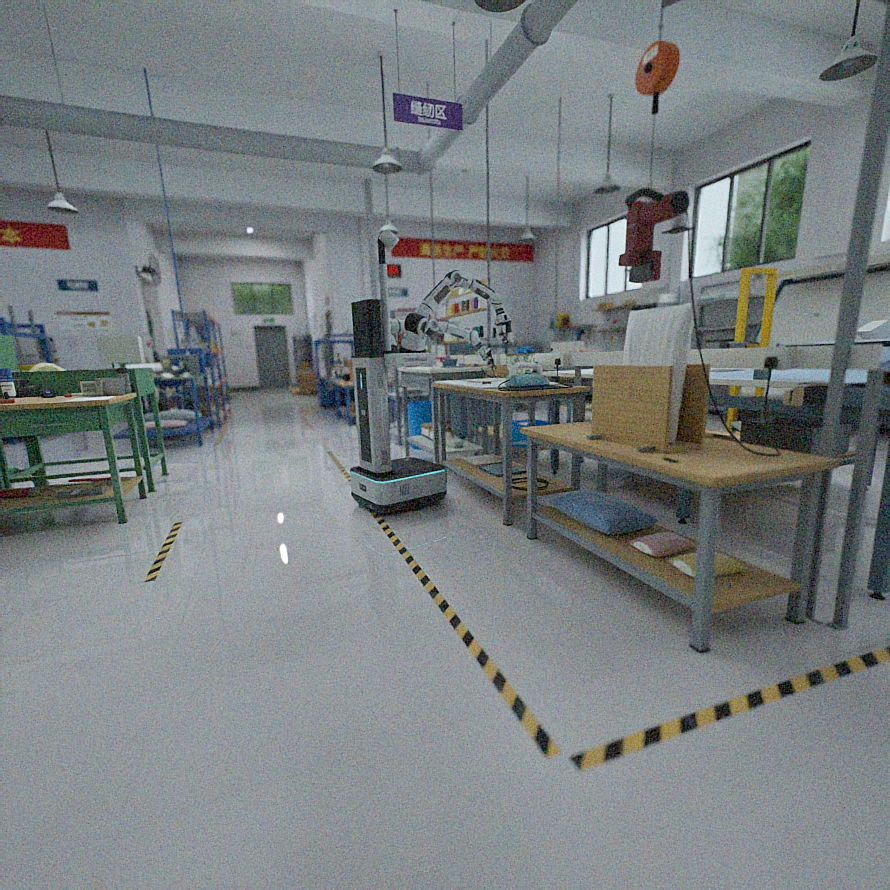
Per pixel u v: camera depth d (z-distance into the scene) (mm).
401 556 2497
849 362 1646
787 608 1831
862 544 2491
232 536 2864
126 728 1403
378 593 2118
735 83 5058
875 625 1793
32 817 1151
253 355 15668
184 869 1017
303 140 5138
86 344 9078
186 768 1258
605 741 1293
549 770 1210
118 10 4424
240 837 1075
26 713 1485
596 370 2172
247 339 15526
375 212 8966
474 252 11353
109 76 5254
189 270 14657
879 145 1516
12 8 4413
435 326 3531
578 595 2048
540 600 2016
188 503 3558
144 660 1712
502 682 1527
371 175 8383
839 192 5764
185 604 2088
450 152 6613
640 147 7616
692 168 7603
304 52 5023
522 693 1477
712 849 1022
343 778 1207
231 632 1861
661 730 1326
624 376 2009
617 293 9371
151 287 11078
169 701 1503
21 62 5010
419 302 11107
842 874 977
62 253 8734
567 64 5374
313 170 8098
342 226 10252
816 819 1083
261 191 8271
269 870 1006
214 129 4852
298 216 9883
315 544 2696
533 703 1435
